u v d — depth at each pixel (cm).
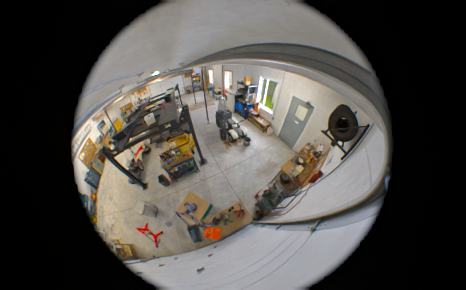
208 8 11.3
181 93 864.6
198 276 25.5
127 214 143.5
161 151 341.9
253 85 391.3
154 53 52.5
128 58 27.9
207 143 379.3
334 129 75.5
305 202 87.8
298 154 239.7
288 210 113.2
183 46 64.8
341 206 21.0
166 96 262.9
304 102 246.1
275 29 27.7
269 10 10.8
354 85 9.8
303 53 19.6
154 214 171.2
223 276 23.9
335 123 76.6
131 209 161.7
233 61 125.2
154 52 49.5
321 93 180.5
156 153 333.1
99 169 182.7
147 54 45.2
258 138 406.7
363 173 22.2
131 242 82.7
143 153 327.8
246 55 43.5
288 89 275.7
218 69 617.2
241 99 486.4
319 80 47.1
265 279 13.0
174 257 89.8
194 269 38.3
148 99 340.2
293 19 11.7
